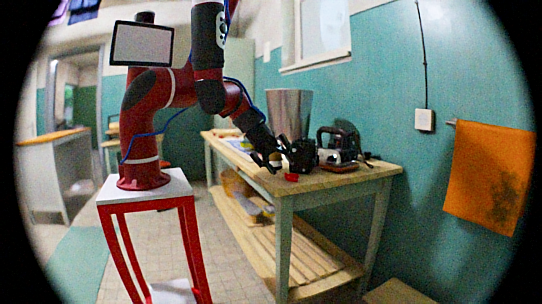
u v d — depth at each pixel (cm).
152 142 70.5
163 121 303.1
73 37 212.8
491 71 51.3
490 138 50.5
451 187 66.1
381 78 104.5
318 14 167.8
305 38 190.2
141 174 67.7
